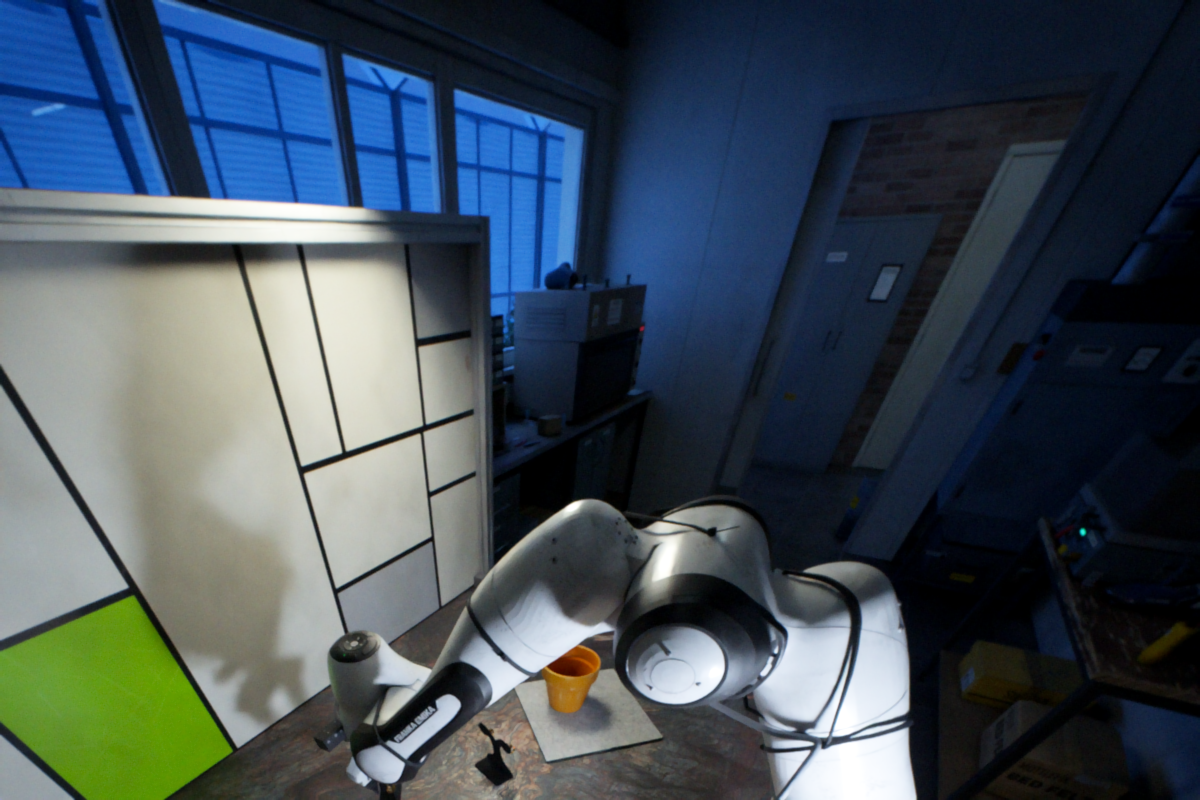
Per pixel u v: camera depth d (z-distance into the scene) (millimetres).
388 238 869
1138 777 1824
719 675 326
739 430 3715
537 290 2750
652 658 330
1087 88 2180
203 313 722
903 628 340
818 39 2449
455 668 457
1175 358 2176
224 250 712
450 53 2014
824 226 2876
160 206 612
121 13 1263
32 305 582
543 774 1039
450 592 1543
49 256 577
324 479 1004
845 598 323
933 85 2369
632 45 2762
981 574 3017
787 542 3932
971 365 2834
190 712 971
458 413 1245
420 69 1941
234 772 1061
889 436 4948
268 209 705
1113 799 1628
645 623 322
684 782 1016
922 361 4512
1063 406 2416
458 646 457
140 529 770
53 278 587
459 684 461
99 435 682
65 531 694
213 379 768
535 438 2839
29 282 573
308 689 1210
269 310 793
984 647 2257
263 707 1117
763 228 2943
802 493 4709
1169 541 1487
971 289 4113
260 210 698
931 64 2336
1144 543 1516
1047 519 2021
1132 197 2287
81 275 605
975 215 3877
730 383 3491
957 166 3780
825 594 330
